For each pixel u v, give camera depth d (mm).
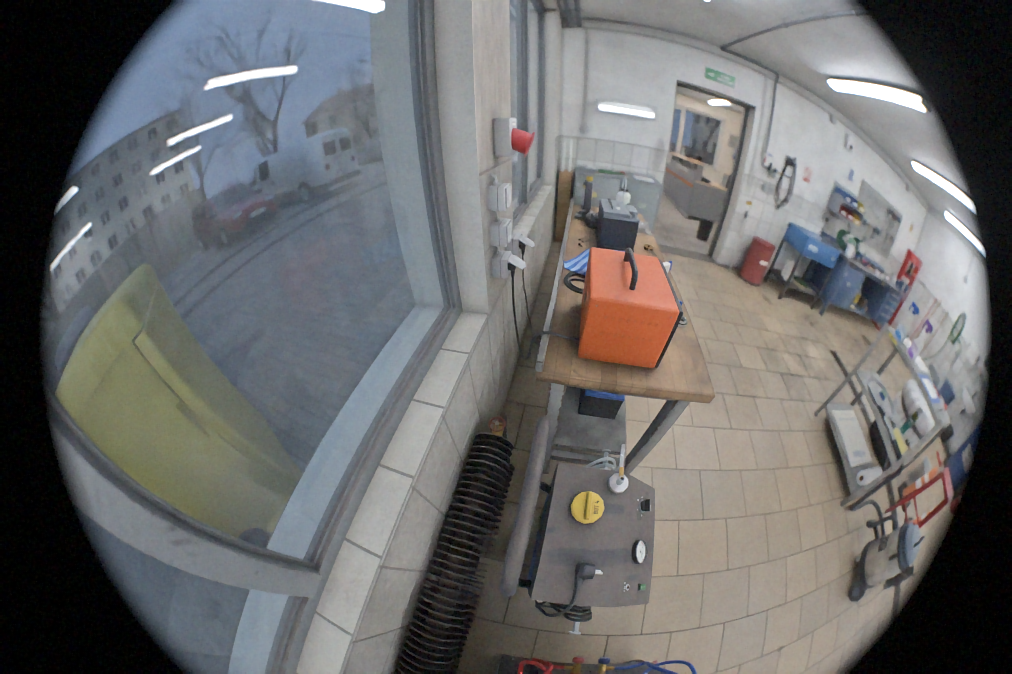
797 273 2602
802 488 937
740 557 785
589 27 1612
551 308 861
